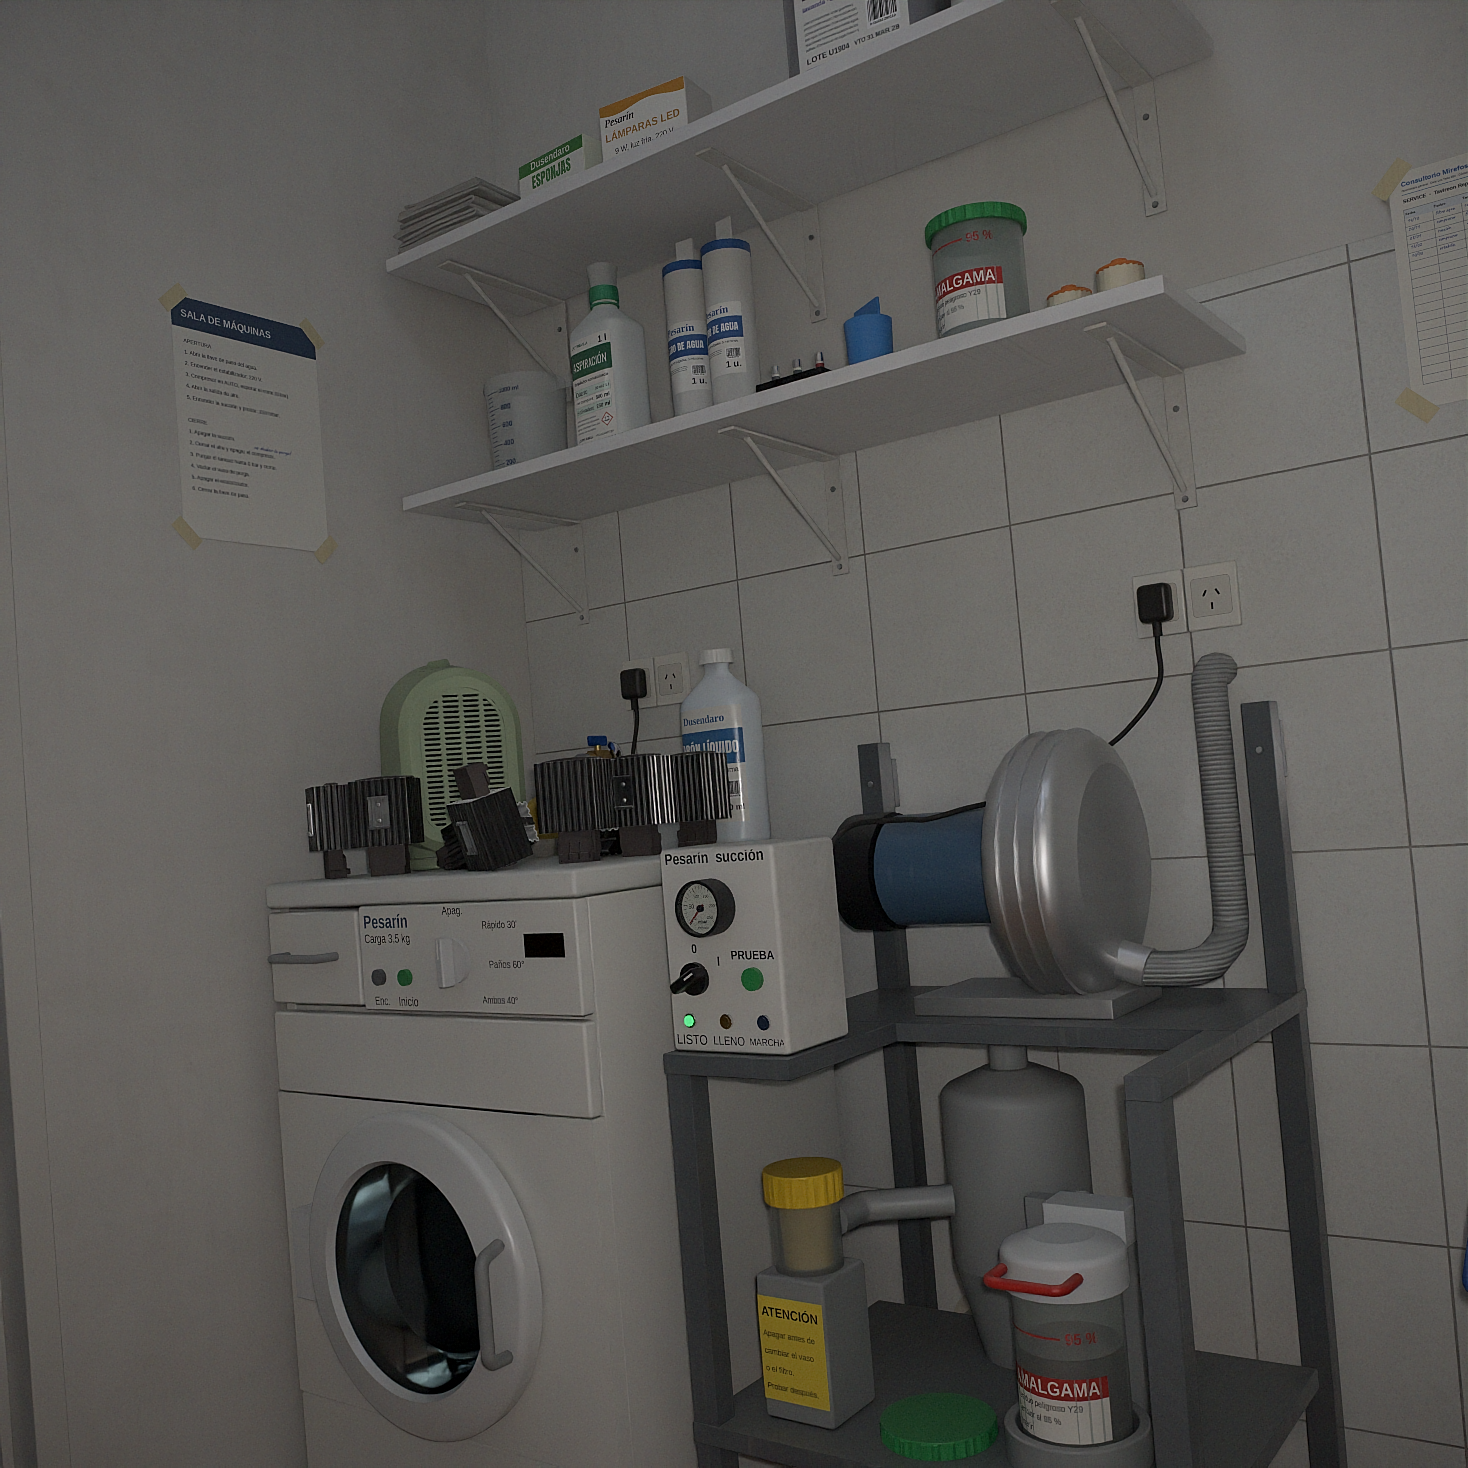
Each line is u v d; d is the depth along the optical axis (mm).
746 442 1635
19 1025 1443
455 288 1975
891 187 1740
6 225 1514
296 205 1836
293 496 1789
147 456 1629
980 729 1670
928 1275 1685
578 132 2048
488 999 1429
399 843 1582
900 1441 1252
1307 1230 1412
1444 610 1371
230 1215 1625
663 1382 1396
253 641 1724
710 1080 1502
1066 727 1606
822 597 1799
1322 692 1440
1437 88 1373
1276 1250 1474
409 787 1591
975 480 1669
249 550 1731
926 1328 1546
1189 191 1520
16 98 1535
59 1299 1455
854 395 1519
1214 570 1495
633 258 1922
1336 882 1434
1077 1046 1329
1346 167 1425
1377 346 1403
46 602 1515
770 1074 1296
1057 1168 1396
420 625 1945
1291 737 1459
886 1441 1267
